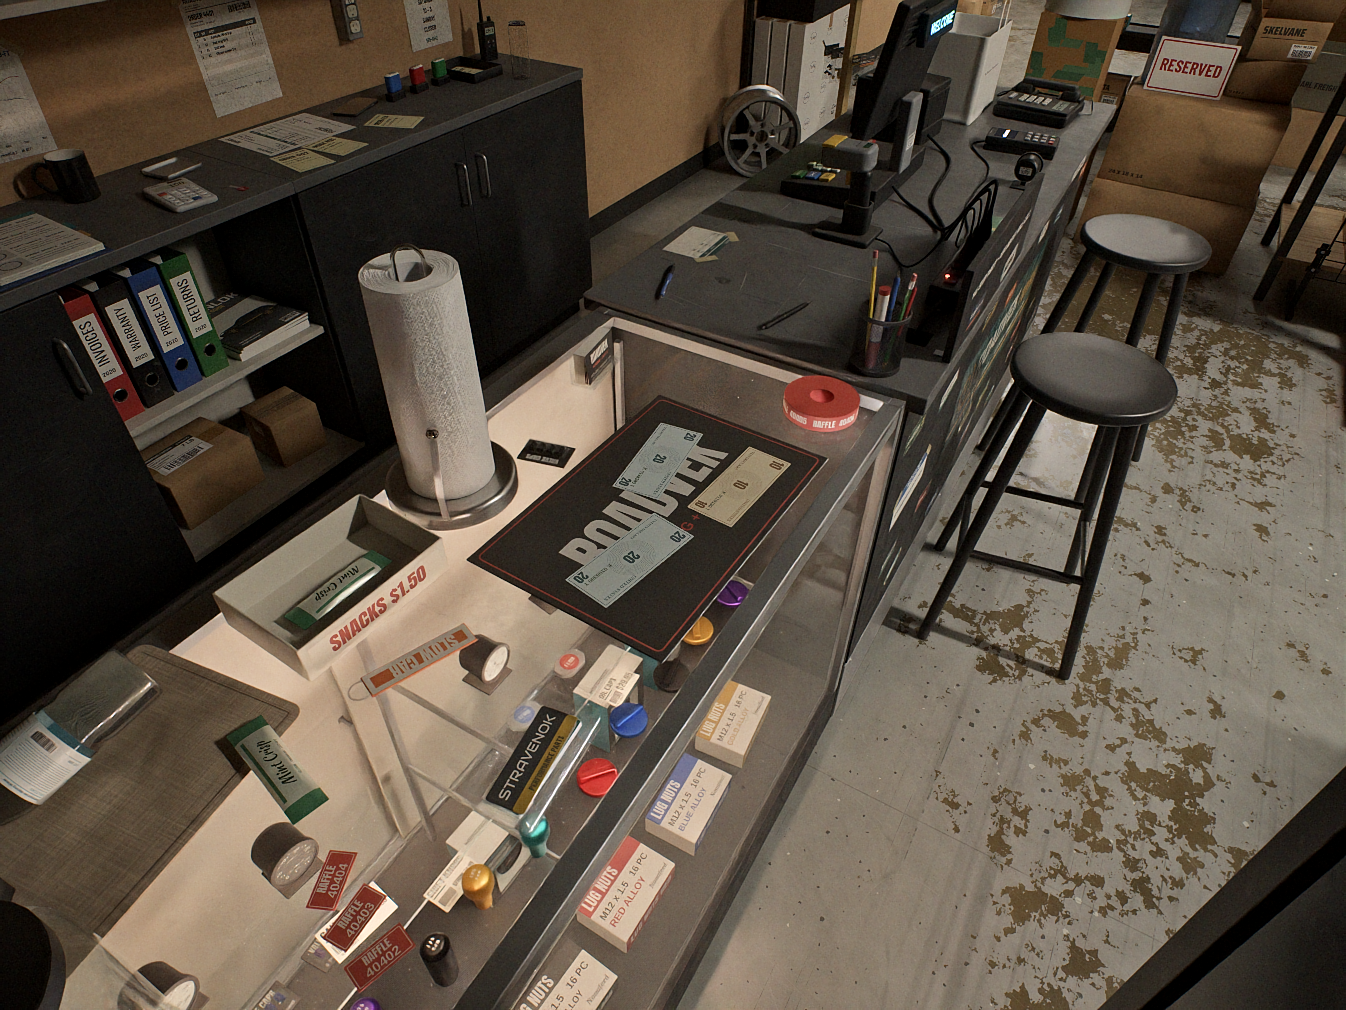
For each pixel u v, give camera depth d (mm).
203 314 2017
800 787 1826
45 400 1698
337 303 2249
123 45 1961
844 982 1535
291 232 2114
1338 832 512
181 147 2156
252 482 2362
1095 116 2340
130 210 1859
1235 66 3484
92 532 1881
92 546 1892
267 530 2388
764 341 1391
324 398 2497
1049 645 2137
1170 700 2017
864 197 1640
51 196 1908
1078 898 1658
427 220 2426
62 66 1871
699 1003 1504
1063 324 3382
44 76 1849
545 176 2817
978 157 2073
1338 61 4447
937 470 1941
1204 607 2245
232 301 2301
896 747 1906
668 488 1100
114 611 1996
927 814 1785
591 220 3858
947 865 1703
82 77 1912
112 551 1938
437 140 2353
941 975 1547
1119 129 3624
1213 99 3506
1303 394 3031
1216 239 3675
